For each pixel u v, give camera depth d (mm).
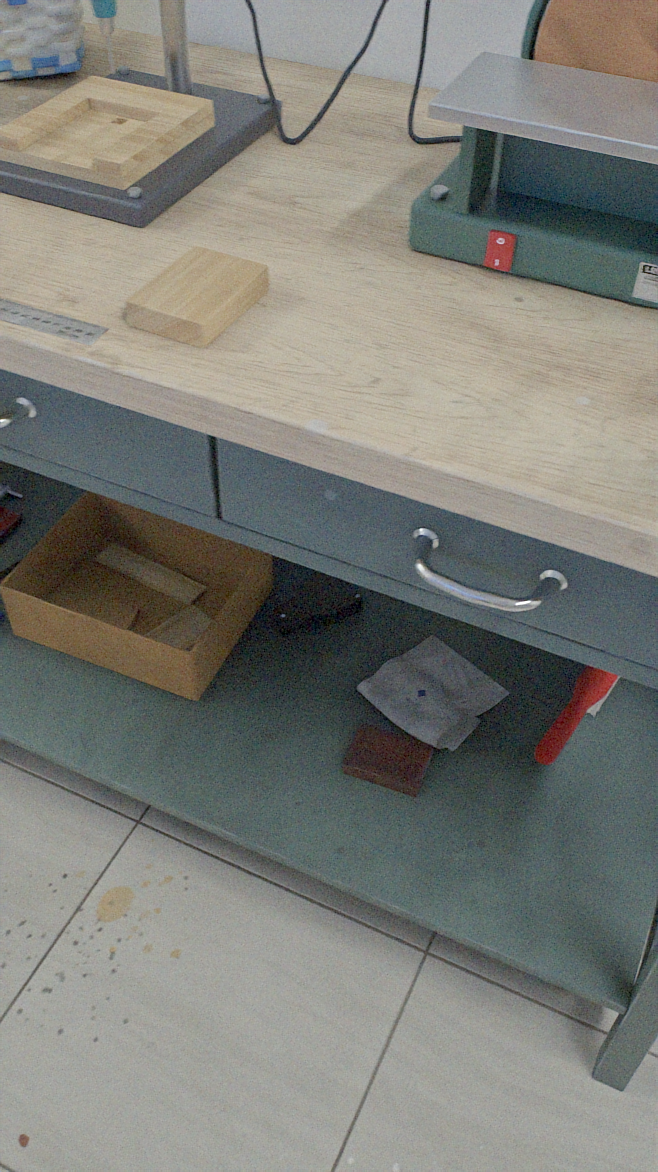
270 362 771
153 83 1091
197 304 785
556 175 847
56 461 921
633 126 716
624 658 780
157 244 894
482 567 777
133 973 1343
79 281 849
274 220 928
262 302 830
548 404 739
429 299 837
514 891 1214
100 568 1571
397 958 1362
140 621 1497
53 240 896
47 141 957
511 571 766
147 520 1566
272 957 1361
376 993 1329
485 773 1328
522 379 761
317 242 900
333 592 1503
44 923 1389
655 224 837
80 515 1550
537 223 835
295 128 1069
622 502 666
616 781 1323
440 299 837
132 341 788
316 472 788
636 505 664
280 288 846
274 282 852
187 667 1353
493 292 846
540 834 1267
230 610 1413
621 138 702
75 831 1486
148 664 1387
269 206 946
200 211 938
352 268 870
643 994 1076
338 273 864
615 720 1390
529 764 1339
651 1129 1221
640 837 1267
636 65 780
